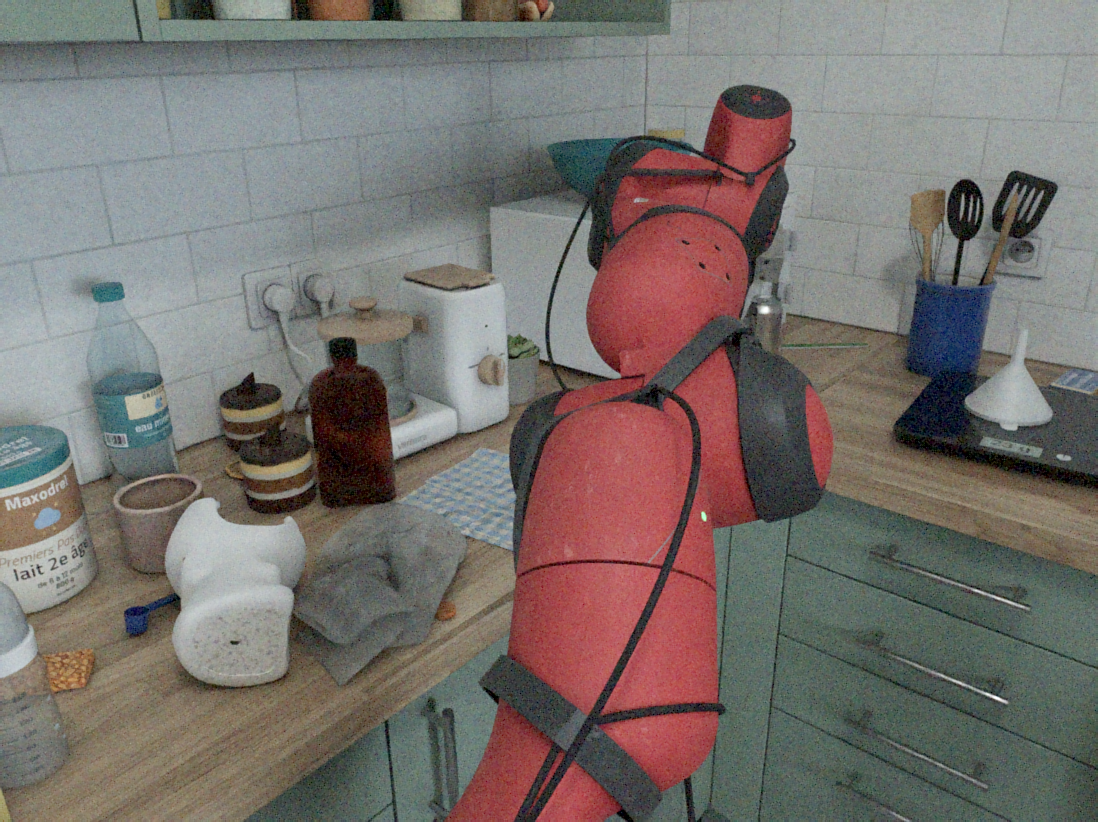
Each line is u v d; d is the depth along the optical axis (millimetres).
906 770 1319
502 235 1537
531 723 415
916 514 1139
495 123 1590
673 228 637
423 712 908
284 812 797
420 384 1324
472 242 1617
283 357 1365
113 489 1162
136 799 685
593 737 397
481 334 1264
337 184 1364
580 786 395
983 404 1270
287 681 808
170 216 1176
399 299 1301
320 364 1421
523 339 1418
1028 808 1205
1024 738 1181
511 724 425
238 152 1227
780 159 867
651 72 1885
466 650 882
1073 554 1028
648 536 446
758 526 1354
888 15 1551
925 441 1211
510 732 422
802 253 1788
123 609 915
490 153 1598
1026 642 1140
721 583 1418
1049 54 1415
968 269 1592
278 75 1246
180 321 1222
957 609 1184
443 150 1511
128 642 864
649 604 361
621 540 444
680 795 1499
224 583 785
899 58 1560
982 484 1142
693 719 418
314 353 1407
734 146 873
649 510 454
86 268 1110
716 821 1710
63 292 1096
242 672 791
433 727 934
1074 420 1256
